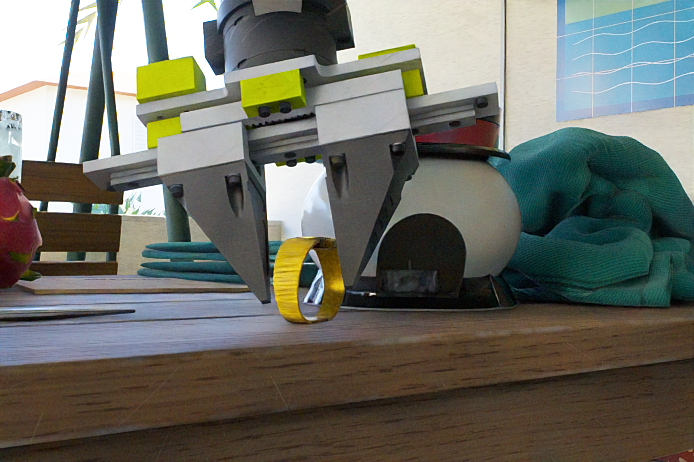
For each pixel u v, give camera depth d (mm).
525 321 440
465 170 519
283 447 369
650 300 557
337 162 401
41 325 390
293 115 415
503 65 3282
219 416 298
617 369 524
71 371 265
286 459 370
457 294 540
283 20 422
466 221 506
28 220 658
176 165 411
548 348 410
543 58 3154
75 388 266
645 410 543
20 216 652
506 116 3281
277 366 313
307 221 544
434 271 558
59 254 3671
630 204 630
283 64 408
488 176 528
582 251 586
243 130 415
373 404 401
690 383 576
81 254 1779
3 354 279
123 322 414
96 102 1717
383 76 407
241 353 304
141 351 292
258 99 403
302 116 416
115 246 1431
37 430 258
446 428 431
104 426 271
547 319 456
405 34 3718
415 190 504
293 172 4318
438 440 428
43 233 1353
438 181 508
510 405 462
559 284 583
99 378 270
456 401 436
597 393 511
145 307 508
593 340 432
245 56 420
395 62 410
